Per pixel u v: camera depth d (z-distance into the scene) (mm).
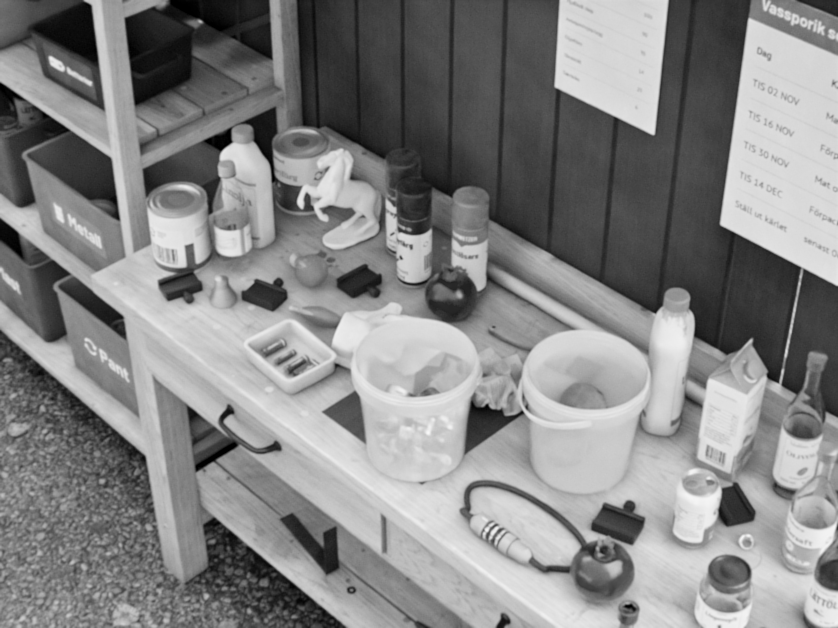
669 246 2447
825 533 2103
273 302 2613
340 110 2944
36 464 3400
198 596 3101
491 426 2399
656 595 2119
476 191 2592
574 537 2208
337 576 2891
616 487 2295
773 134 2186
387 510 2268
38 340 3518
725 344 2450
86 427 3508
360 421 2399
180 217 2624
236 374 2483
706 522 2155
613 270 2570
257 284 2664
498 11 2501
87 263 3099
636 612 2016
